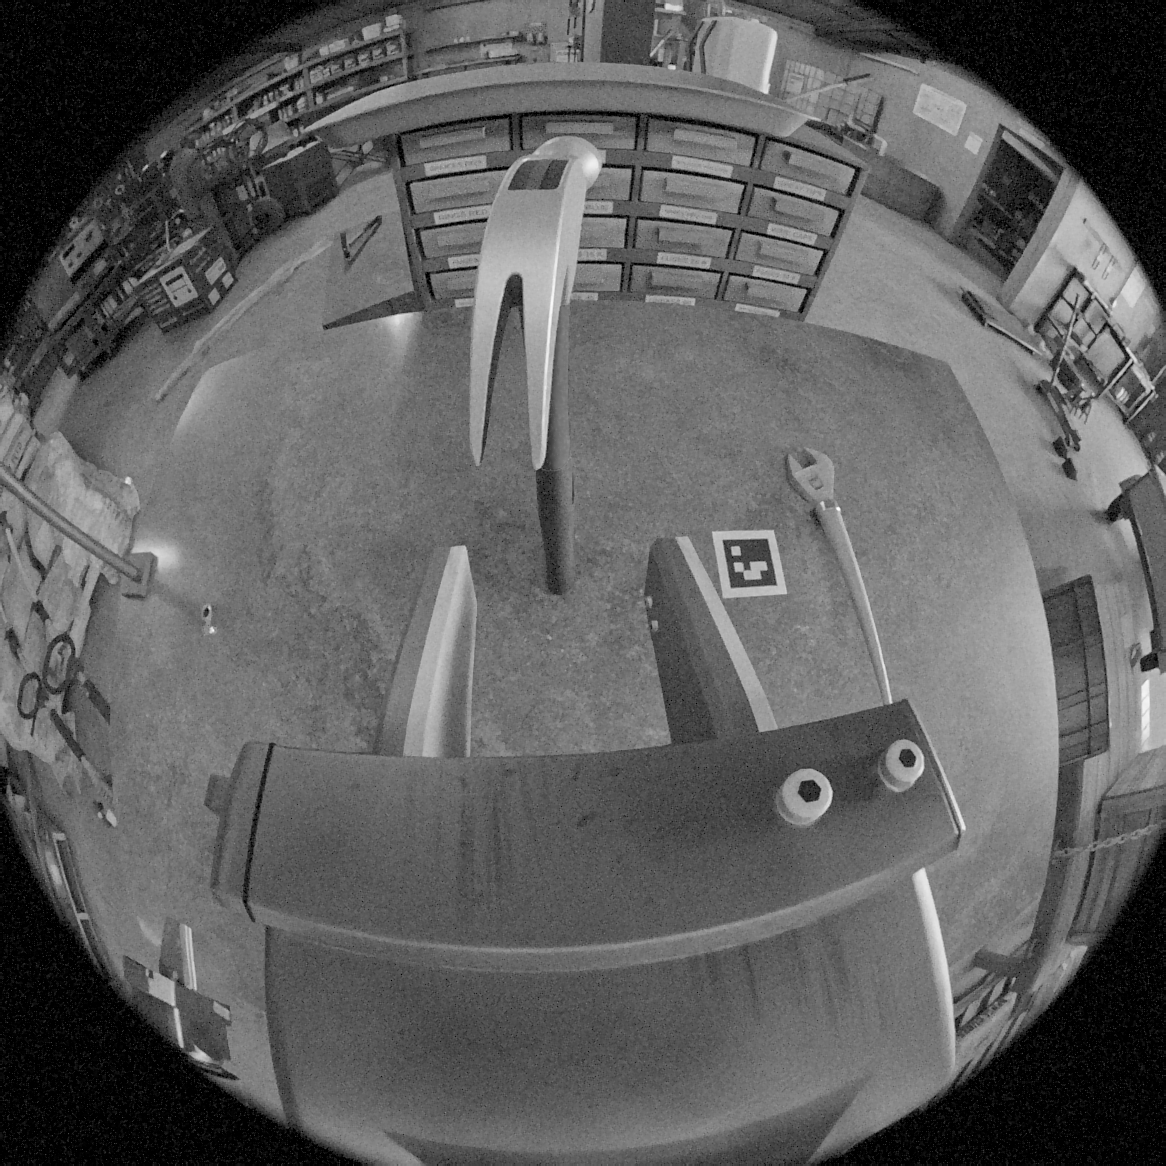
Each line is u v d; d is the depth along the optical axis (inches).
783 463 17.76
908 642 15.20
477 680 14.37
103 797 25.25
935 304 76.79
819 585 15.91
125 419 57.22
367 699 13.93
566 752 13.68
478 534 16.15
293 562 15.52
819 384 19.70
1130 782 17.15
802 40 75.97
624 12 13.78
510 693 14.27
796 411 18.88
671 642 3.57
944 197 91.80
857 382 20.07
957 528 17.24
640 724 14.06
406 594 15.28
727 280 29.42
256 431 17.83
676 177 20.90
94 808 23.95
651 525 16.49
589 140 18.31
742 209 22.78
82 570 38.37
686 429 18.10
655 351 19.73
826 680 14.66
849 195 19.59
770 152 17.80
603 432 17.87
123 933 20.90
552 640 14.93
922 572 16.31
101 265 42.68
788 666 14.82
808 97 101.36
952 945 9.96
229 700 13.42
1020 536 17.45
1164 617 29.20
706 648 3.00
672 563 3.84
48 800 25.65
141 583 14.31
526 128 17.15
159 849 10.34
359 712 13.76
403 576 15.50
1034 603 16.03
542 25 89.04
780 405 18.94
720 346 20.14
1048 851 10.89
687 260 27.63
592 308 20.78
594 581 15.68
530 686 14.38
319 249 73.47
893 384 20.38
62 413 62.62
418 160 18.18
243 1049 18.35
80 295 39.45
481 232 24.12
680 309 21.08
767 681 14.63
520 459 17.30
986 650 15.10
